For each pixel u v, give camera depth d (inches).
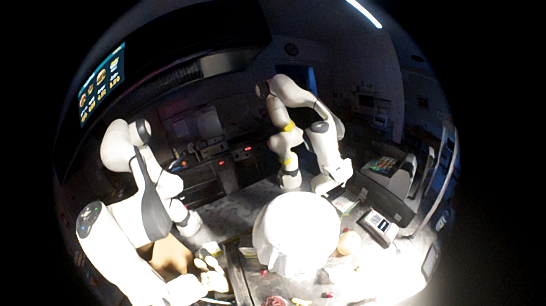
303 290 10.40
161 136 67.66
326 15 23.24
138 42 12.93
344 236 12.68
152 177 18.13
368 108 65.28
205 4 14.29
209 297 9.92
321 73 79.48
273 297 9.31
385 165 16.75
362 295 6.04
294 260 8.03
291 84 18.07
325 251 7.95
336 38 49.16
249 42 30.43
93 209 2.15
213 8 16.06
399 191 11.49
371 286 6.31
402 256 6.27
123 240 3.31
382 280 5.88
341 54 59.03
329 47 64.09
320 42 63.81
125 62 14.93
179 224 23.92
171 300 4.40
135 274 2.87
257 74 69.62
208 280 9.11
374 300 3.51
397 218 11.62
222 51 31.25
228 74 64.76
